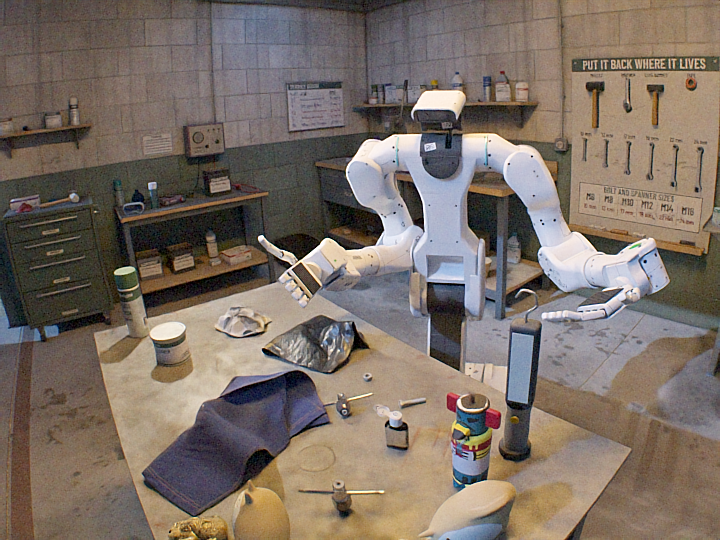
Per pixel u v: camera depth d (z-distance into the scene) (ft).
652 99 8.215
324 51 13.719
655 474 4.569
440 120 3.738
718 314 7.709
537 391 6.768
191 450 2.159
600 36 8.878
